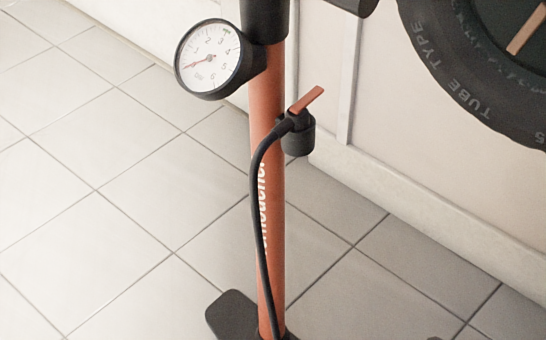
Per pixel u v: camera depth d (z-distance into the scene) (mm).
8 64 1462
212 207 1173
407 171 1087
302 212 1164
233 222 1149
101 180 1223
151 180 1221
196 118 1335
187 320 1020
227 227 1142
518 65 456
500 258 1031
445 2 459
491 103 471
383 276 1069
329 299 1041
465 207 1041
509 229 1003
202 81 566
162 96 1383
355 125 1114
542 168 904
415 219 1118
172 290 1057
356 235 1125
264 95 633
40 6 1614
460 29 464
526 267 1004
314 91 637
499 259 1034
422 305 1032
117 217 1162
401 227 1136
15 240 1133
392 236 1123
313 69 1113
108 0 1470
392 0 924
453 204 1048
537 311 1024
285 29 589
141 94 1389
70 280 1075
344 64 1036
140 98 1380
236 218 1155
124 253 1109
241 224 1146
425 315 1020
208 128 1314
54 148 1282
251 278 1070
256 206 651
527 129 462
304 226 1140
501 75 461
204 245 1117
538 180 919
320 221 1147
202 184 1212
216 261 1094
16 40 1521
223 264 1089
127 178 1225
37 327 1019
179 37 1352
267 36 583
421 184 1081
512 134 474
